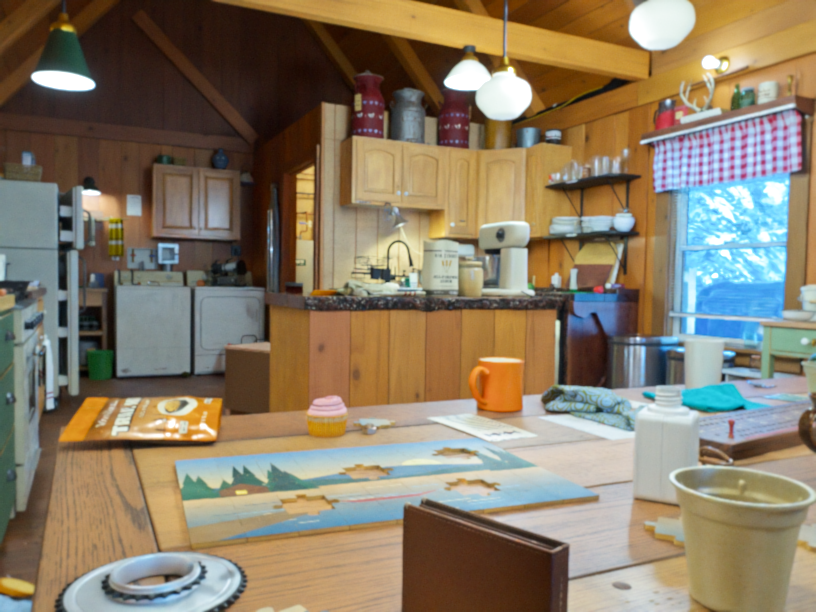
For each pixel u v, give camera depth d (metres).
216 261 7.299
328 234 5.666
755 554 0.449
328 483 0.739
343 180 5.604
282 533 0.591
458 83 4.404
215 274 7.290
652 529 0.625
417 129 5.630
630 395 1.405
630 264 5.075
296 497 0.690
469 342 2.956
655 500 0.707
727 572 0.459
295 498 0.688
